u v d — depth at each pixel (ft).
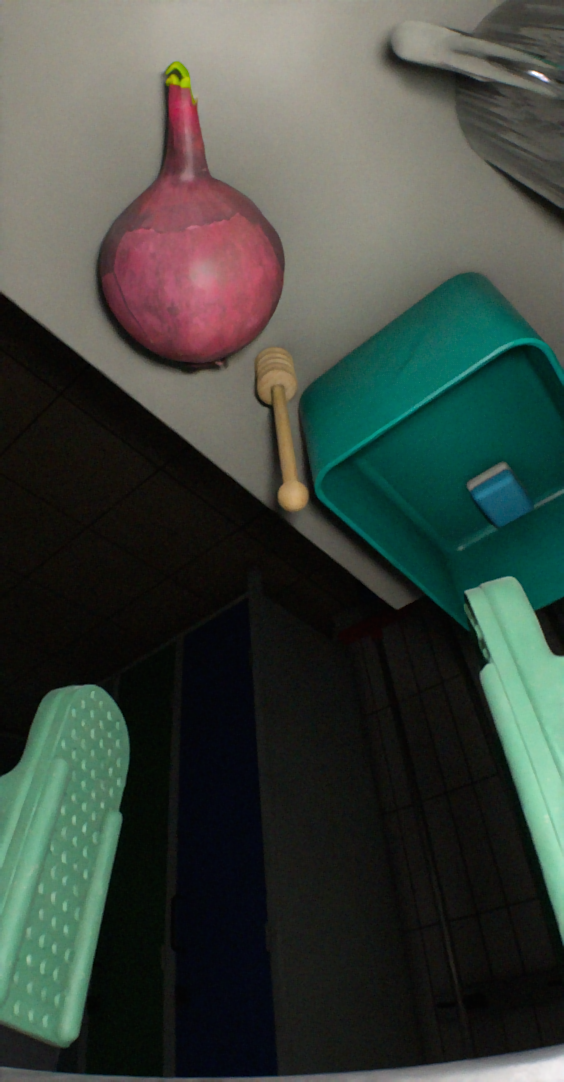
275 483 1.182
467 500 1.234
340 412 0.894
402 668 5.892
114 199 0.790
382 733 5.653
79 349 0.948
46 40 0.643
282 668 5.172
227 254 0.656
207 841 4.272
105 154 0.747
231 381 1.010
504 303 0.797
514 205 0.825
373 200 0.814
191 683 5.392
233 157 0.762
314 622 6.534
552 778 0.264
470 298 0.824
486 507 1.169
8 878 0.325
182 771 4.854
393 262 0.880
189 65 0.679
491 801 4.620
